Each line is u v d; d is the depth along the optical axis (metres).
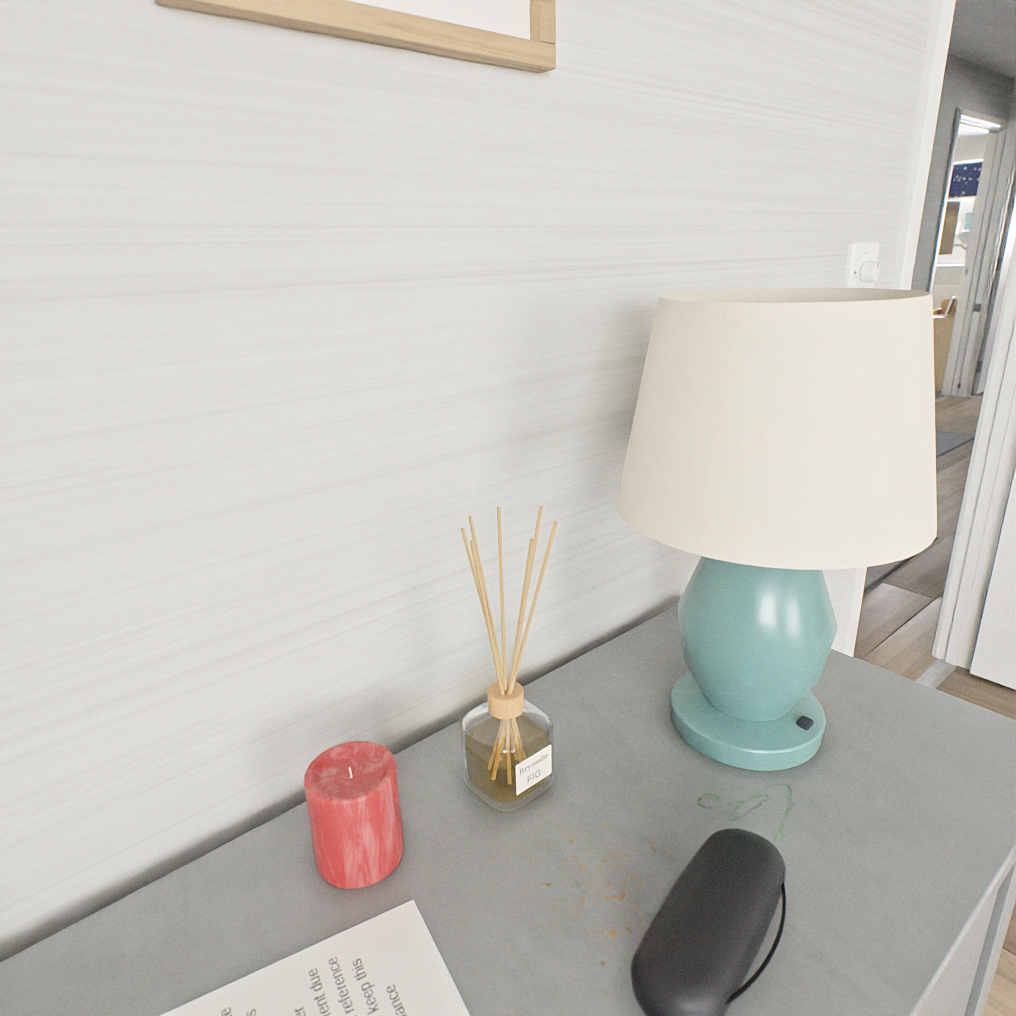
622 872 0.530
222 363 0.503
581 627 0.848
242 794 0.598
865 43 0.948
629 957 0.466
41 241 0.419
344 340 0.560
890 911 0.493
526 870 0.535
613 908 0.501
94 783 0.515
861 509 0.491
